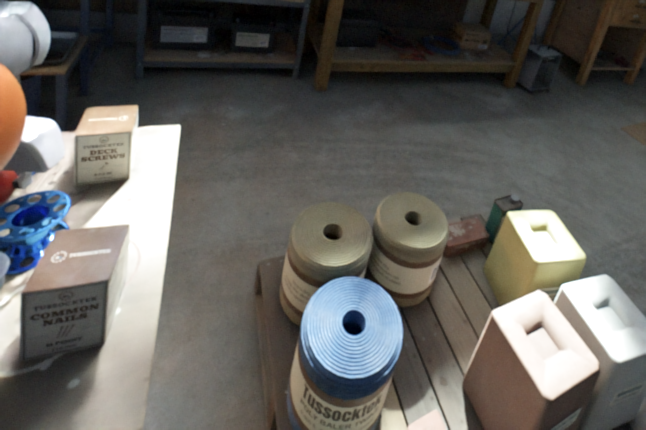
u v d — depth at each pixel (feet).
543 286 4.215
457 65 9.860
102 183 2.503
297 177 6.148
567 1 12.801
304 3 8.248
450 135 8.101
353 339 3.143
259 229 5.177
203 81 7.911
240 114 7.232
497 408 3.358
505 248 4.555
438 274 4.706
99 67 7.582
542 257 4.158
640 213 7.158
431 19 11.471
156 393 3.546
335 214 4.201
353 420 3.005
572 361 3.278
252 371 3.812
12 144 1.096
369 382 2.942
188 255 4.669
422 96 9.308
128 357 1.759
